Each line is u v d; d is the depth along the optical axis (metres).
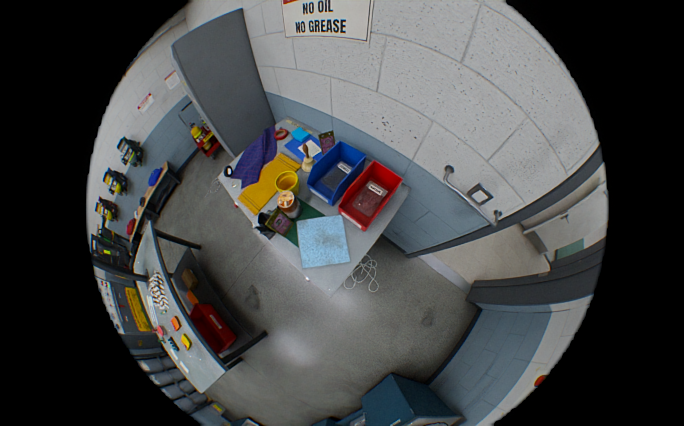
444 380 0.780
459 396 0.431
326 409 0.800
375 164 0.674
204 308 0.919
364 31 0.276
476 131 0.338
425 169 0.611
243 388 0.790
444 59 0.237
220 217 1.646
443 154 0.492
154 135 1.018
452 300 1.367
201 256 1.443
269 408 0.686
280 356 1.108
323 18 0.269
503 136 0.276
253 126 0.994
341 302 1.384
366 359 1.144
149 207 1.320
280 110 0.957
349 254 0.634
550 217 1.083
